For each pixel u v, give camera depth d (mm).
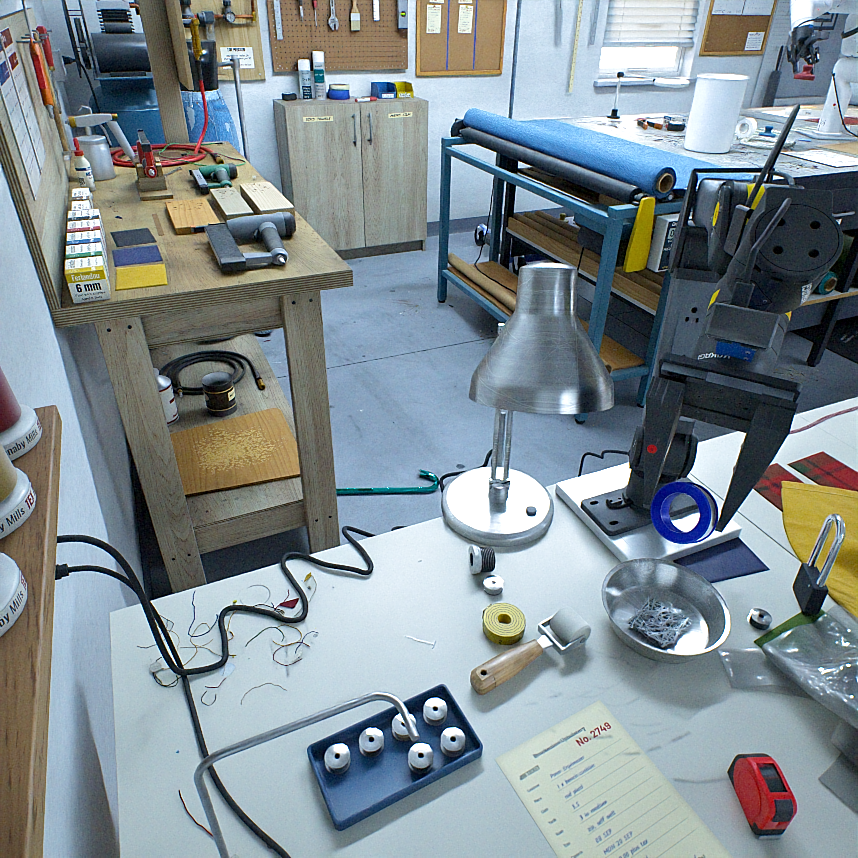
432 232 4539
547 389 545
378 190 3922
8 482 390
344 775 638
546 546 914
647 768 651
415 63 3917
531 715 698
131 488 1962
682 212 784
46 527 396
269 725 683
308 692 716
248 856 579
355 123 3626
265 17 3482
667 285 2386
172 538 1671
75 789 675
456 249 4319
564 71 4330
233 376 2387
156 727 679
